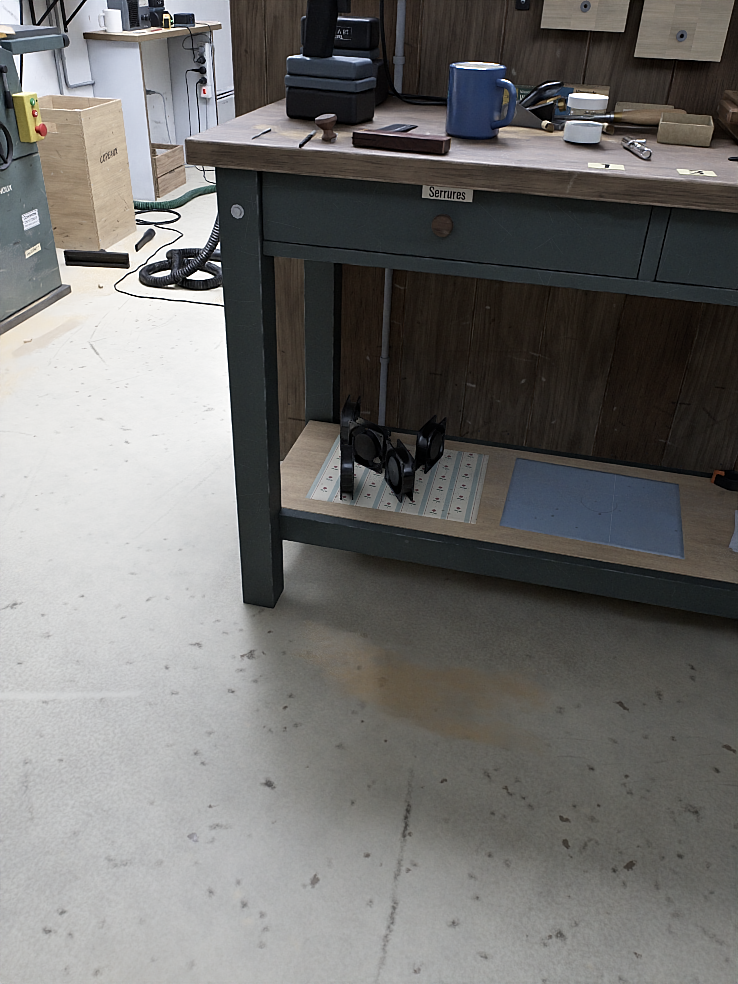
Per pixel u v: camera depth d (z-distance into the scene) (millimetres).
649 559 1446
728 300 1108
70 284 3126
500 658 1510
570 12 1387
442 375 1842
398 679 1457
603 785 1282
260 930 1074
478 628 1576
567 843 1195
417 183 1086
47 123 3503
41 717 1361
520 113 1288
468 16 1462
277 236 1214
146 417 2250
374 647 1524
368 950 1057
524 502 1588
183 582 1664
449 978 1031
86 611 1582
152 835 1185
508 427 1870
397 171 1083
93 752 1305
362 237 1184
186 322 2839
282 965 1038
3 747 1307
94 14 3909
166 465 2042
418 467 1679
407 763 1305
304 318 1721
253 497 1469
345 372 1896
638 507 1585
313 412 1836
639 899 1126
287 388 1956
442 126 1277
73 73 3820
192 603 1611
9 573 1671
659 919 1103
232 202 1191
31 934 1061
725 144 1219
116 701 1395
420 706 1406
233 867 1147
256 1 1532
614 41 1429
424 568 1727
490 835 1202
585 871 1159
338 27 1369
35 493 1919
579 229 1107
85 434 2161
